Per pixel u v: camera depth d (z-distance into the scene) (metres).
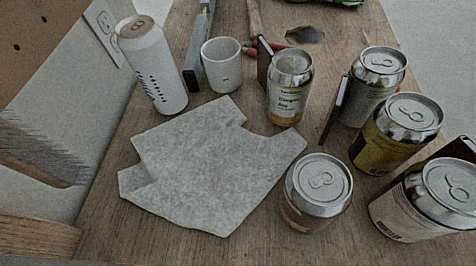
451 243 0.284
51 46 0.270
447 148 0.265
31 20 0.249
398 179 0.240
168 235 0.318
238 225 0.308
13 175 0.276
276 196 0.334
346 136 0.377
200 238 0.312
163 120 0.432
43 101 0.309
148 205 0.331
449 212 0.196
